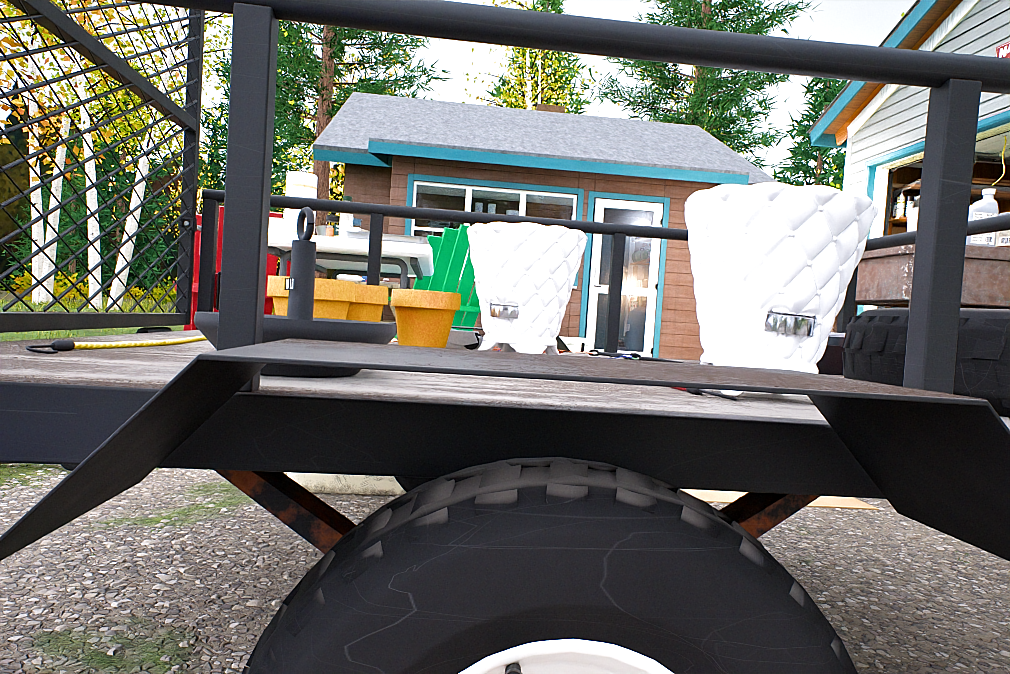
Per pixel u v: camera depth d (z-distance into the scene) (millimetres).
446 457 551
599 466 454
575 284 8414
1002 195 6780
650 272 8528
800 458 581
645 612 397
